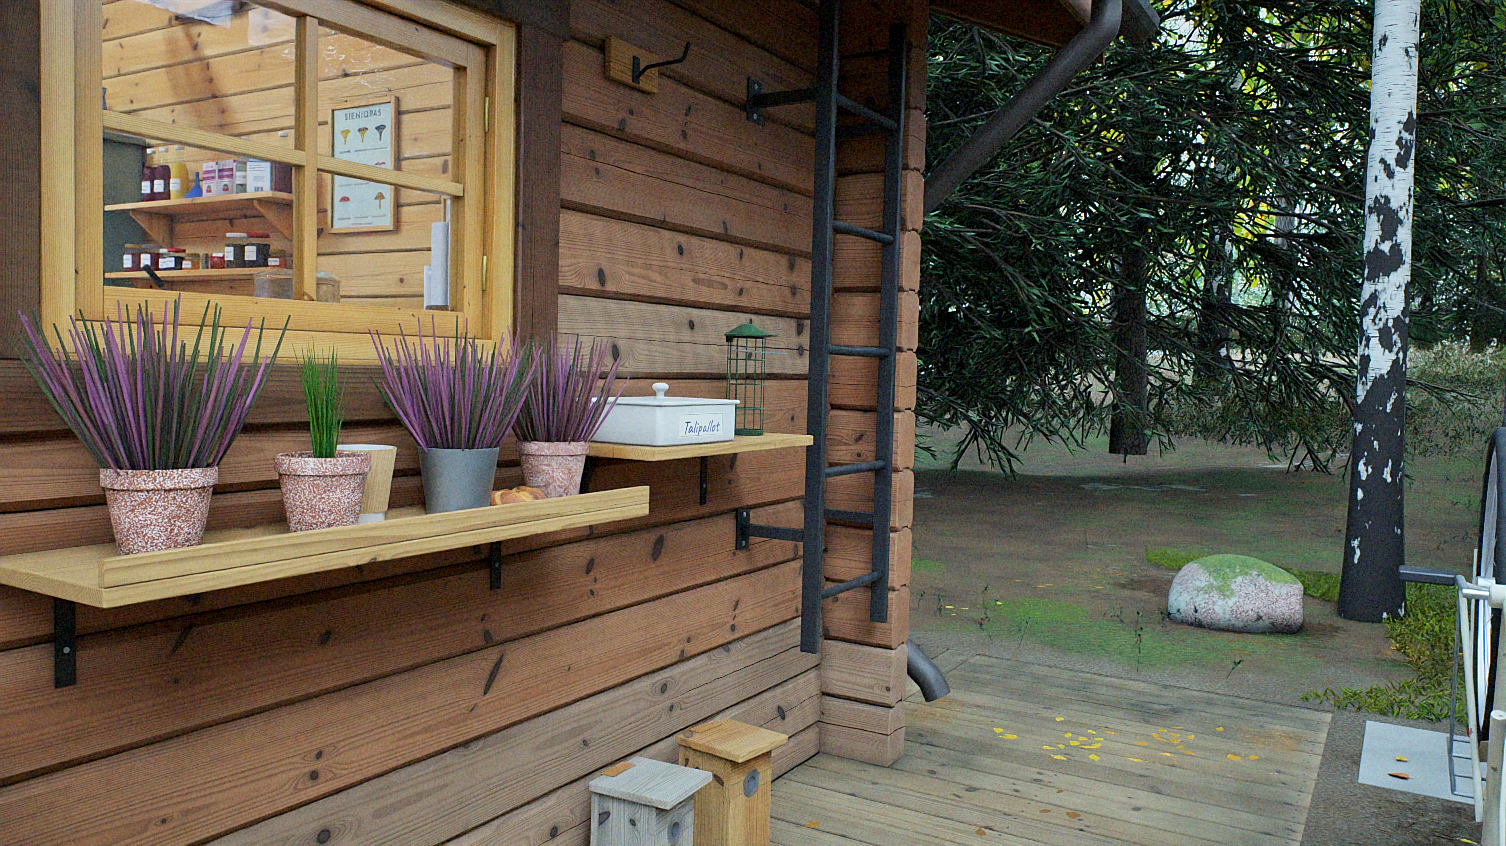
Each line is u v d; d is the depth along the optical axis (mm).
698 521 2604
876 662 3084
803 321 2996
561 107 2081
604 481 2276
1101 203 7239
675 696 2540
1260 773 3115
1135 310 10073
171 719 1496
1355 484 5174
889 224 2949
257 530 1538
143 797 1468
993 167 9420
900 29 2917
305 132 1663
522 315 2018
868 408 3084
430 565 1888
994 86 6831
